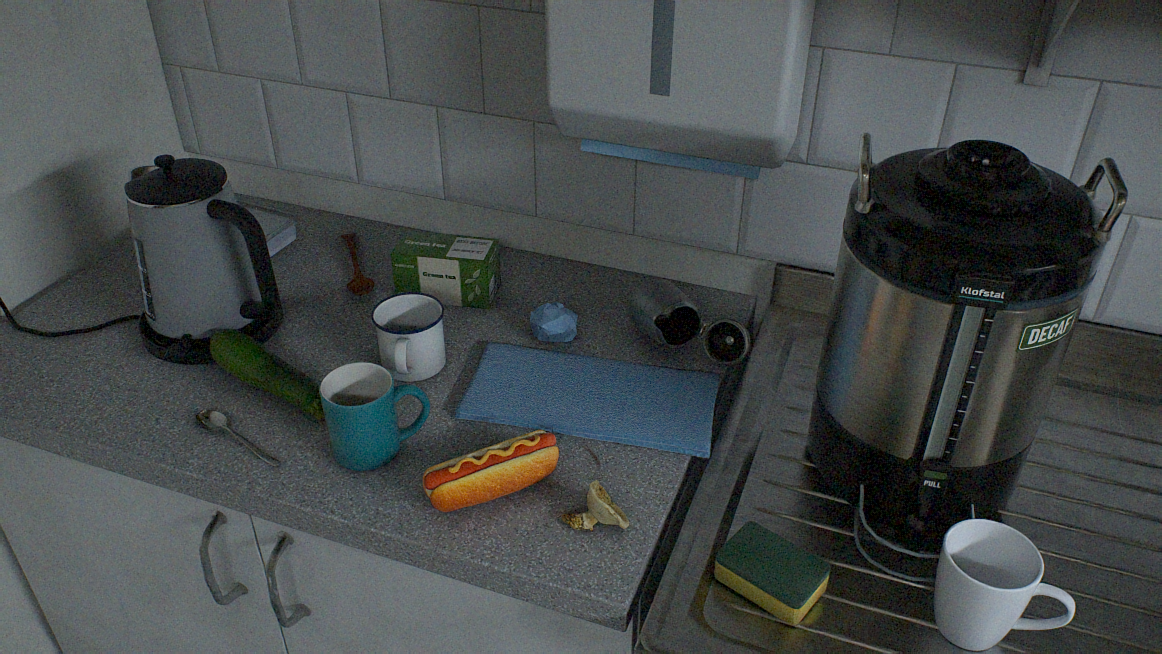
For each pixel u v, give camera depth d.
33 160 1.334
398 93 1.388
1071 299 0.855
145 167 1.216
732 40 1.040
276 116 1.492
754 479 1.070
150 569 1.281
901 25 1.093
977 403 0.897
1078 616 0.919
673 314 1.295
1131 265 1.146
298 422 1.137
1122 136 1.073
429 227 1.513
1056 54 1.052
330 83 1.421
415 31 1.323
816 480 1.068
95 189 1.447
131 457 1.091
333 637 1.206
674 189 1.311
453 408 1.158
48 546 1.353
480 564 0.964
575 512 1.019
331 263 1.431
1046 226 0.840
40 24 1.300
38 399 1.171
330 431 1.048
